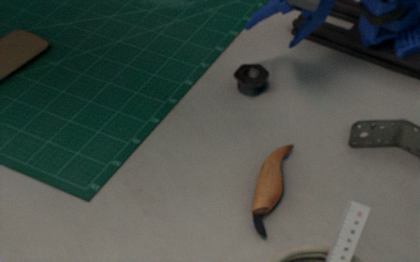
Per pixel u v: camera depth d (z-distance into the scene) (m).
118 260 0.804
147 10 1.177
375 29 0.987
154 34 1.126
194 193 0.878
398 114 0.984
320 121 0.975
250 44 1.109
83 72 1.055
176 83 1.034
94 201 0.870
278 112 0.989
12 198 0.875
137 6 1.186
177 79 1.041
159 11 1.175
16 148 0.936
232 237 0.827
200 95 1.018
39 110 0.992
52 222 0.846
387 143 0.933
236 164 0.915
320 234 0.829
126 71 1.056
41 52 1.093
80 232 0.834
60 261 0.803
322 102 1.004
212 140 0.949
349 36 1.063
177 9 1.179
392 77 1.045
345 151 0.931
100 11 1.176
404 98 1.009
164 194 0.878
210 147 0.939
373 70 1.058
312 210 0.856
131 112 0.988
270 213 0.853
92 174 0.900
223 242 0.822
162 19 1.157
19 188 0.887
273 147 0.938
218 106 1.000
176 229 0.836
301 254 0.677
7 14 1.172
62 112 0.989
